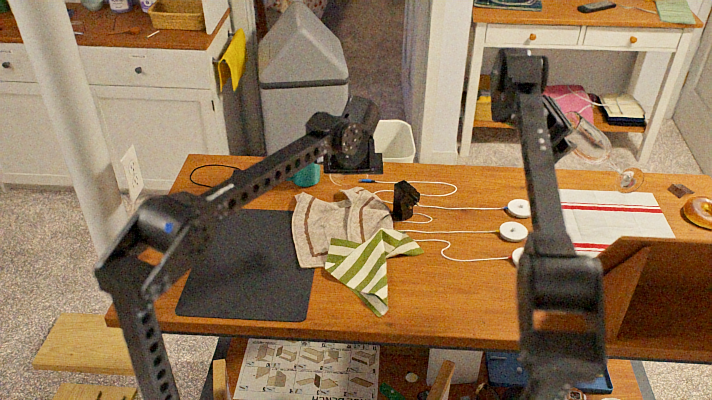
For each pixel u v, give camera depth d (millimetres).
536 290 674
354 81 3937
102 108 2650
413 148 2410
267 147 2754
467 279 1333
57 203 2926
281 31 2601
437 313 1256
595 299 677
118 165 2830
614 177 1635
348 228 1411
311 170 1559
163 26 2533
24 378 2153
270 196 1561
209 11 2476
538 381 750
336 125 1059
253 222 1475
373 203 1471
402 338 1221
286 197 1558
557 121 1037
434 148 3146
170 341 2282
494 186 1601
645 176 1640
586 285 669
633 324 1237
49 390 2115
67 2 2775
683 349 1189
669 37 2810
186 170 1649
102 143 1345
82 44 2463
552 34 2835
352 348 1960
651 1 2944
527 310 668
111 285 732
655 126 3085
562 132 1042
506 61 945
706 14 3203
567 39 2845
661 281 1281
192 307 1261
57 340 2239
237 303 1270
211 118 2635
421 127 3076
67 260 2619
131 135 2725
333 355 1938
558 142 1051
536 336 671
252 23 2853
